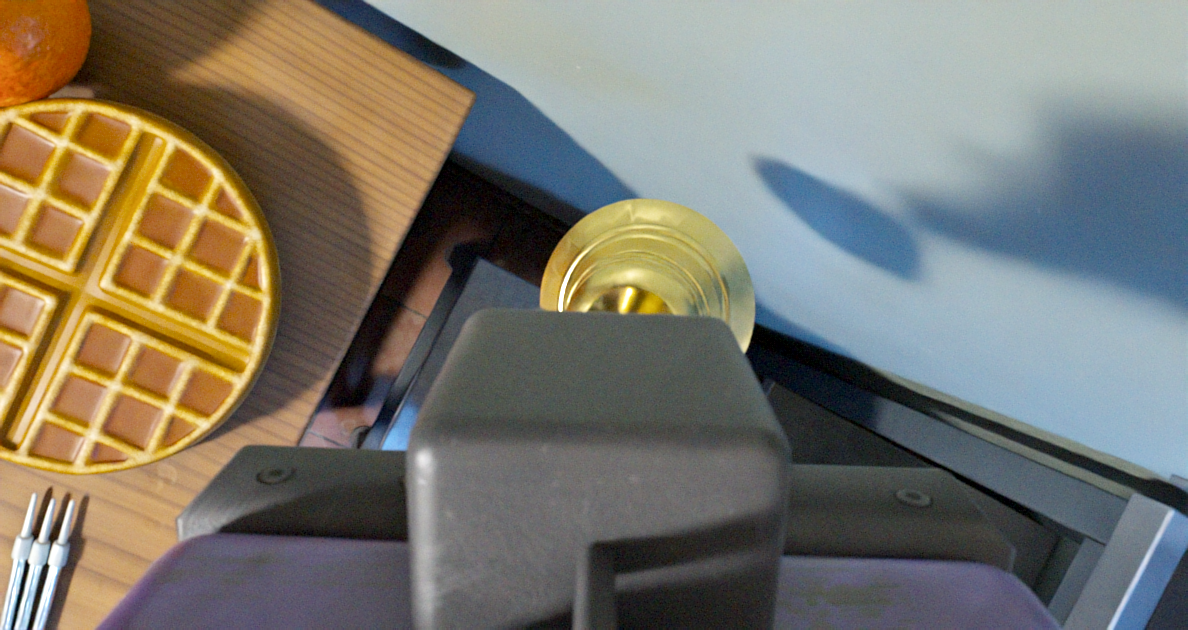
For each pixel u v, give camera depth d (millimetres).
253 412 433
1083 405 498
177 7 400
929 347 594
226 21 406
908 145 241
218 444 431
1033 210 239
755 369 1270
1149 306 266
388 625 73
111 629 72
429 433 65
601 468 65
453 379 75
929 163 246
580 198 829
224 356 394
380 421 1186
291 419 437
